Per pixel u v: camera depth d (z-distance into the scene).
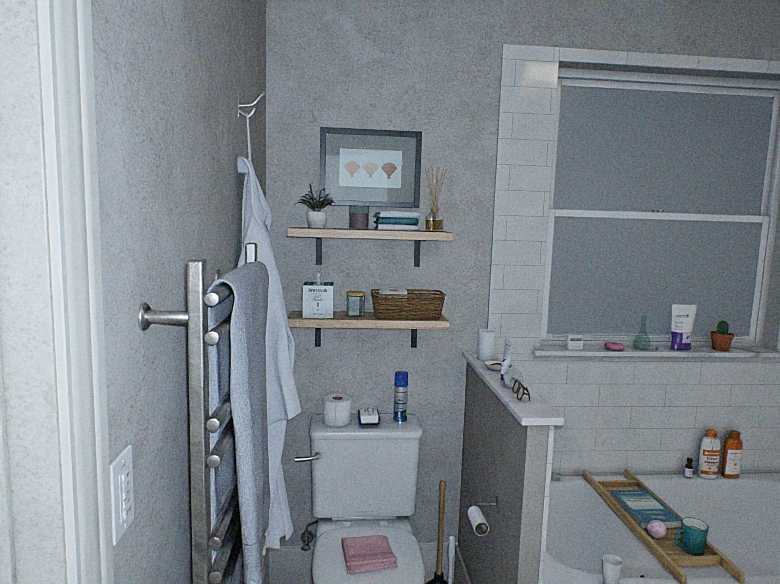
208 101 1.228
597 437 2.435
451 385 2.358
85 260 0.621
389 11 2.130
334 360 2.296
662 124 2.404
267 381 1.613
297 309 2.254
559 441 2.421
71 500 0.611
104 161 0.699
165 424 0.965
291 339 1.622
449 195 2.247
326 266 2.241
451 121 2.208
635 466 2.471
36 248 0.566
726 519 2.453
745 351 2.436
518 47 2.177
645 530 2.001
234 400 0.951
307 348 2.279
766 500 2.443
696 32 2.249
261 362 1.165
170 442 0.995
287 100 2.140
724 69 2.264
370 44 2.140
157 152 0.898
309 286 2.085
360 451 2.134
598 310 2.470
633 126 2.394
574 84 2.339
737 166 2.461
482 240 2.285
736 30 2.262
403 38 2.148
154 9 0.871
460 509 2.416
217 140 1.323
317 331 2.269
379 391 2.332
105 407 0.675
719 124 2.428
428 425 2.372
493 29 2.174
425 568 2.447
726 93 2.405
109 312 0.722
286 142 2.161
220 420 0.875
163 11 0.915
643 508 2.097
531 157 2.240
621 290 2.467
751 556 2.439
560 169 2.390
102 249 0.698
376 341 2.302
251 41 1.776
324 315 2.105
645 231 2.440
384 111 2.179
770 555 2.426
